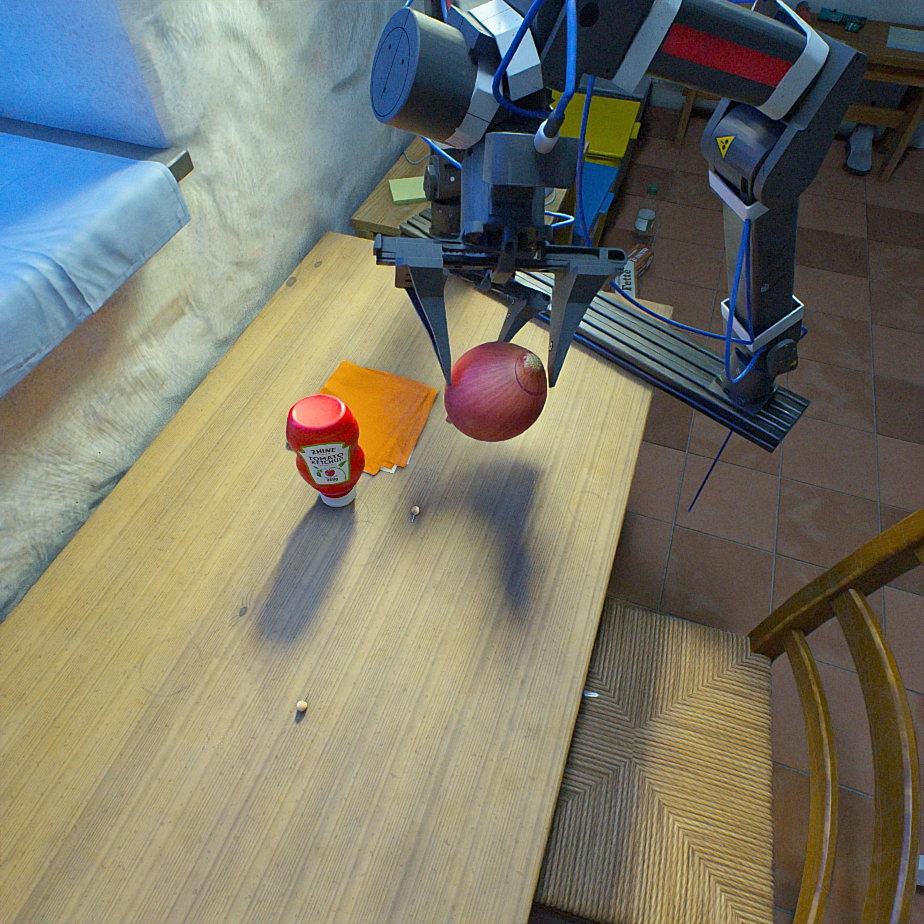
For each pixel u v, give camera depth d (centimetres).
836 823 71.9
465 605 70.2
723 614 149.2
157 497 78.6
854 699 137.5
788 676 140.5
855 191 258.3
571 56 28.9
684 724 89.8
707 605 150.5
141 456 82.5
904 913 57.3
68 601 70.4
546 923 114.0
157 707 63.6
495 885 54.7
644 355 90.1
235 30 80.1
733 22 41.7
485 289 73.9
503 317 98.8
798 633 87.5
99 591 71.1
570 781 85.3
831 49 46.6
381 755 60.9
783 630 89.3
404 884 54.8
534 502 78.3
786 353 74.2
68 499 74.9
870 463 175.7
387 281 104.1
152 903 53.9
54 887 54.6
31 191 70.1
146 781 59.6
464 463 81.9
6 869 55.4
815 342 204.9
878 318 211.9
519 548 74.4
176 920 53.2
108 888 54.6
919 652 143.8
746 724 90.1
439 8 79.6
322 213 112.3
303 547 74.5
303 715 63.1
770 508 166.9
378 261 42.0
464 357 43.8
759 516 165.4
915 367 198.1
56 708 63.5
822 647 144.4
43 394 67.7
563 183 34.2
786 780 128.0
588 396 88.9
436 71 36.6
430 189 96.9
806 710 82.3
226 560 73.4
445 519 76.8
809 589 83.6
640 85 217.8
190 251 83.3
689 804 83.7
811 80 47.3
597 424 85.8
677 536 161.7
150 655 66.7
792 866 119.2
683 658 95.4
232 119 84.0
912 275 225.6
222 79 80.3
